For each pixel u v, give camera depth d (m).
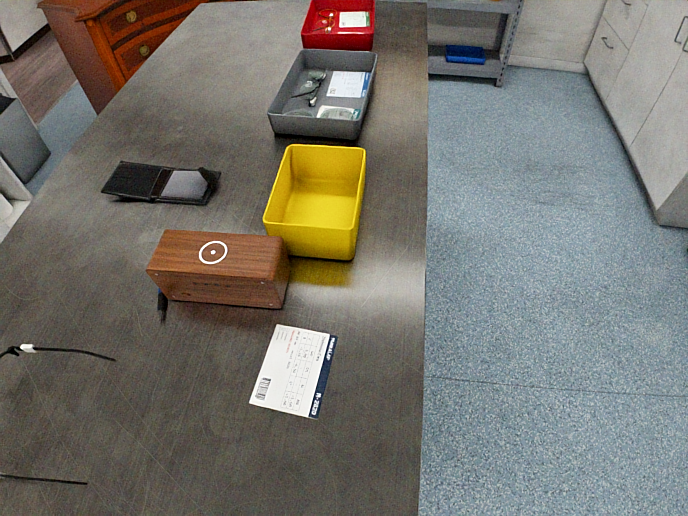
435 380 1.337
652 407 1.238
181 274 0.446
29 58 3.067
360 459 0.390
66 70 2.819
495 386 1.316
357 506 0.365
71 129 2.311
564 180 1.883
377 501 0.367
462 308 1.494
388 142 0.677
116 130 0.736
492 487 1.135
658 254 1.608
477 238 1.688
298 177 0.624
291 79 0.762
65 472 0.383
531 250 1.641
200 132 0.715
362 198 0.576
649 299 1.482
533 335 1.418
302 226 0.481
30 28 3.177
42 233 0.586
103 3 1.278
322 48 0.869
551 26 2.289
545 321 1.449
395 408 0.419
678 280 1.527
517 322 1.451
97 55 1.470
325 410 0.420
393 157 0.654
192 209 0.600
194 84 0.820
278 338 0.467
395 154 0.658
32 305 0.508
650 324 1.419
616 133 2.103
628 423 1.215
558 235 1.684
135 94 0.812
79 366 0.455
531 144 2.047
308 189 0.612
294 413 0.416
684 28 1.378
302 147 0.574
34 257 0.558
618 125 1.984
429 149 2.040
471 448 1.205
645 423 1.209
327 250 0.516
